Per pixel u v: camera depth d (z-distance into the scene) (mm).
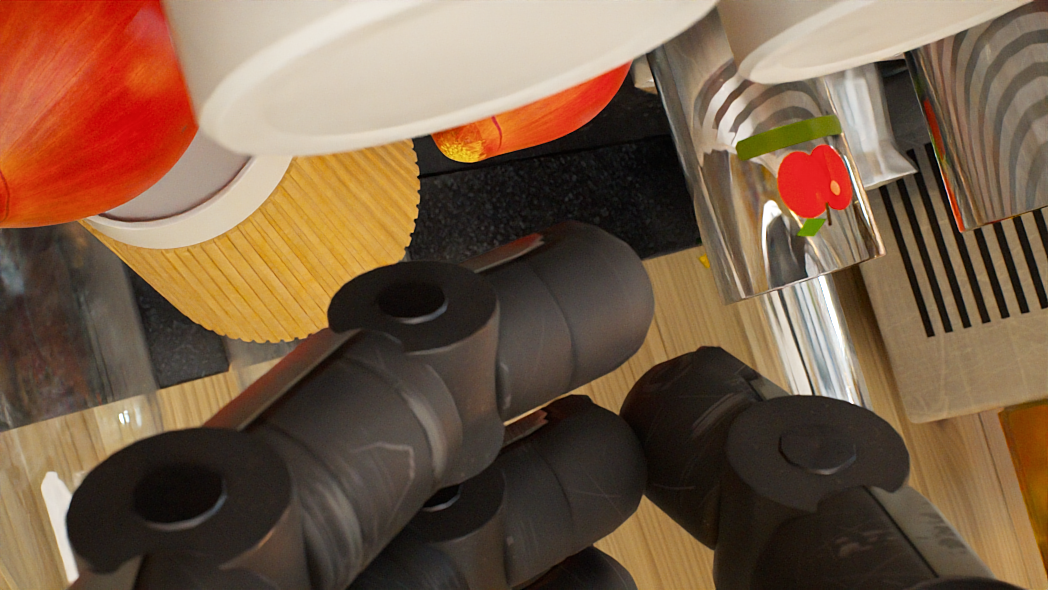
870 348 1073
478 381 148
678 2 105
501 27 96
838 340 661
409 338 144
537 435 176
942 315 908
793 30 134
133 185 259
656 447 181
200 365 662
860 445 168
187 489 121
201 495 120
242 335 409
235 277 351
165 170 267
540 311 154
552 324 154
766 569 158
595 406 182
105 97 238
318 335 146
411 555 156
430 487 142
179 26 93
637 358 888
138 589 109
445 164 774
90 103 237
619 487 176
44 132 235
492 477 169
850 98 748
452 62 102
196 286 355
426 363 143
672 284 931
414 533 159
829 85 747
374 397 136
